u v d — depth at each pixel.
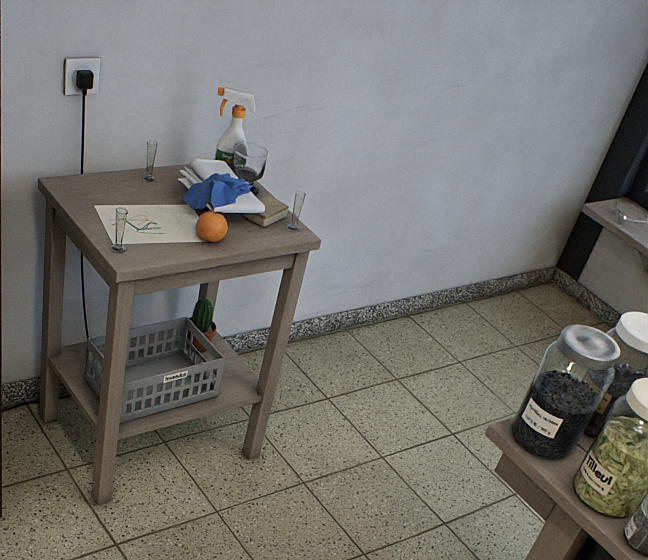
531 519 2.816
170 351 2.604
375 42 2.608
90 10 2.091
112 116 2.295
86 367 2.455
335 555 2.536
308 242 2.260
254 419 2.655
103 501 2.488
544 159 3.403
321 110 2.658
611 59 3.245
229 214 2.276
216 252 2.132
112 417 2.294
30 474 2.517
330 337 3.305
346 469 2.805
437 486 2.836
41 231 2.396
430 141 2.998
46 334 2.473
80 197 2.185
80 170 2.343
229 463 2.715
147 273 2.035
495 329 3.584
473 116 3.036
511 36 2.895
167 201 2.258
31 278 2.473
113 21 2.138
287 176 2.749
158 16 2.192
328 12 2.454
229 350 2.714
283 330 2.446
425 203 3.185
